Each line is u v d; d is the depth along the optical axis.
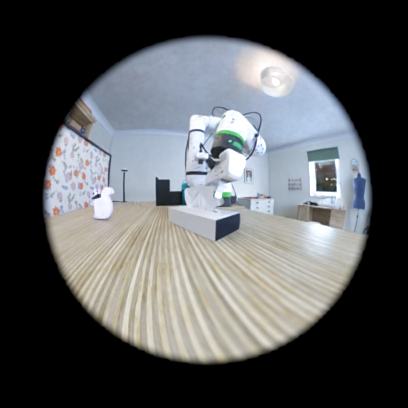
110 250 0.145
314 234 0.201
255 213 0.538
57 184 0.215
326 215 1.578
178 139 2.298
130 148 1.906
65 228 0.143
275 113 1.318
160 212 0.556
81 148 0.405
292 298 0.061
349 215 0.976
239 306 0.072
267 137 2.303
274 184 3.286
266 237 0.240
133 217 0.415
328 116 0.711
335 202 1.373
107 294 0.055
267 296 0.077
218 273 0.130
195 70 0.661
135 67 0.394
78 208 0.448
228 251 0.191
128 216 0.424
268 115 1.434
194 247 0.208
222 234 0.251
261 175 3.321
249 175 3.096
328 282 0.052
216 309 0.071
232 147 0.277
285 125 1.582
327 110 0.608
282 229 0.280
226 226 0.258
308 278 0.079
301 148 2.144
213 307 0.074
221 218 0.245
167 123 1.853
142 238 0.227
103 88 0.442
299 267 0.108
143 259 0.147
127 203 0.923
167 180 0.812
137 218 0.404
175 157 2.320
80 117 0.424
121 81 0.506
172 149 2.275
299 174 2.360
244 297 0.083
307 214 1.837
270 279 0.103
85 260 0.087
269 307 0.062
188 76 0.753
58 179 0.220
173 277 0.118
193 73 0.709
